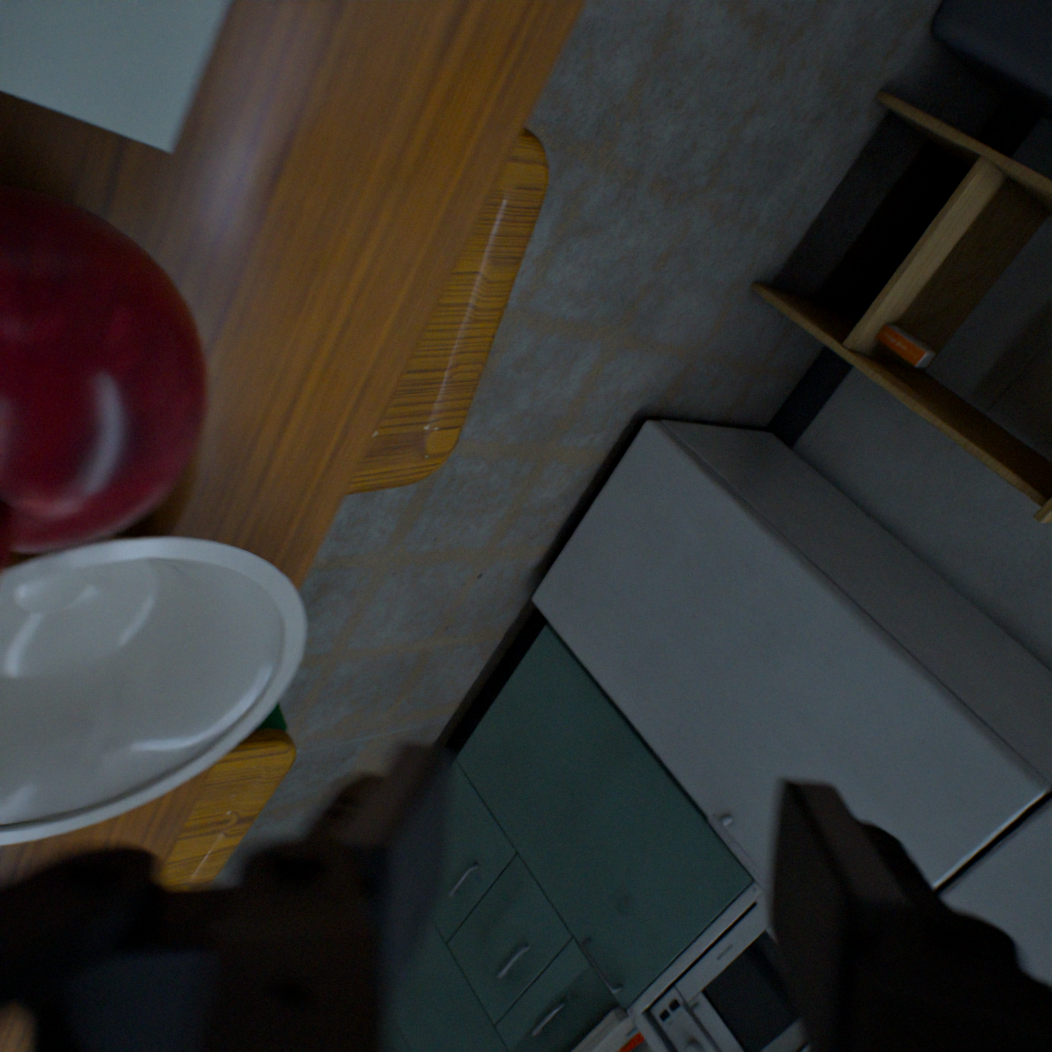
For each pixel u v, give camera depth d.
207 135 0.227
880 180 2.105
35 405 0.169
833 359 2.470
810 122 1.826
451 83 0.256
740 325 2.178
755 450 2.352
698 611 2.046
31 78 0.158
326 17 0.224
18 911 0.080
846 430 2.452
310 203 0.256
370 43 0.235
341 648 2.130
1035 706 1.872
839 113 1.858
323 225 0.263
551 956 2.418
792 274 2.158
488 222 0.648
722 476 2.073
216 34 0.213
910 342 1.926
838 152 1.944
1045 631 2.131
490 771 2.566
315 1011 0.061
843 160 1.973
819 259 2.181
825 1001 0.098
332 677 2.192
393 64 0.242
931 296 2.004
